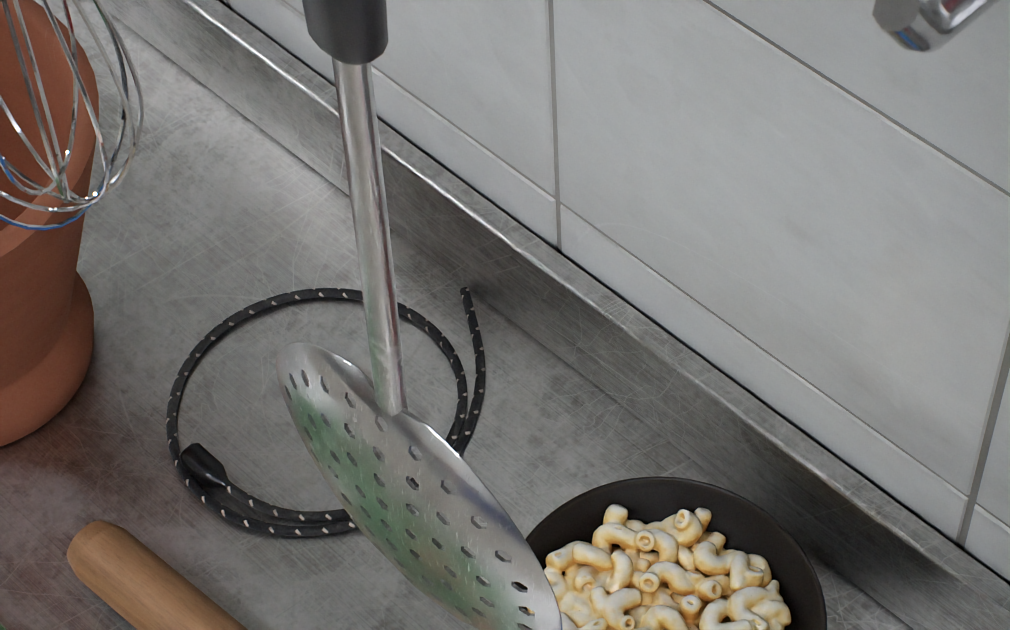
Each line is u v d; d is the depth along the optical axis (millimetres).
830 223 914
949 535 1006
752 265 982
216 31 1206
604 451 1115
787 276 966
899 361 943
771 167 920
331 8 417
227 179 1229
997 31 763
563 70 996
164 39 1268
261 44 1191
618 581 1032
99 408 1144
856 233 905
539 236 1118
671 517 1054
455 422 1123
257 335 1166
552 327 1130
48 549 1097
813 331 979
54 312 1081
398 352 514
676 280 1042
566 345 1131
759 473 1063
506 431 1124
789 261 957
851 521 1025
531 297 1126
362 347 1159
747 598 1019
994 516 970
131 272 1194
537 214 1104
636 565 1041
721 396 1047
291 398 585
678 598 1031
